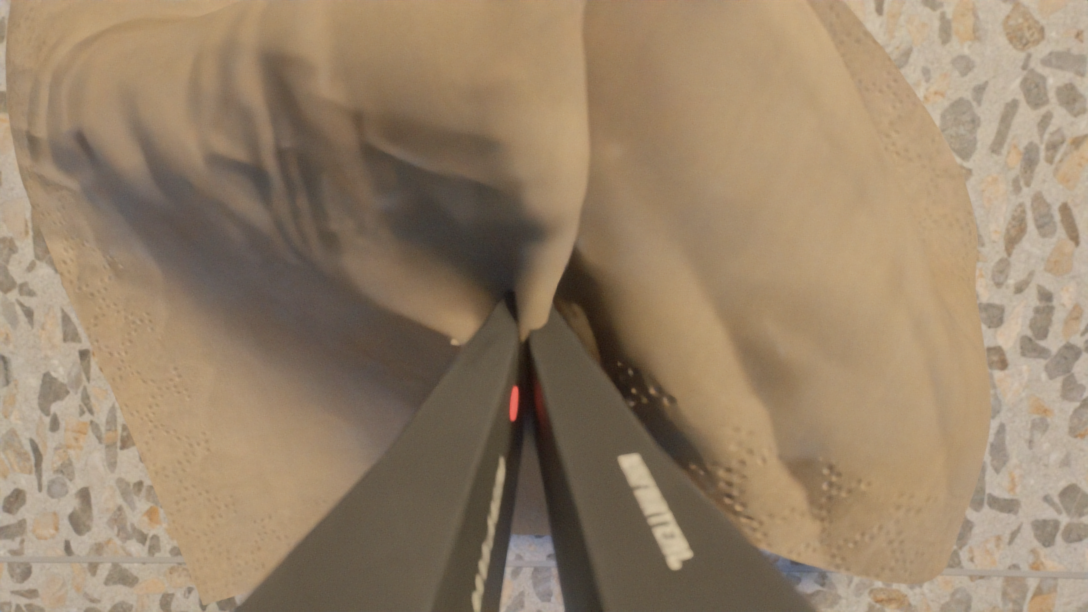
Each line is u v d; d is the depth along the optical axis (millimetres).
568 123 78
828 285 88
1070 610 176
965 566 176
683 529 63
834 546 115
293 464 182
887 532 116
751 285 88
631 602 57
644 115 81
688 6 73
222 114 109
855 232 86
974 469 128
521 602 185
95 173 151
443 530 64
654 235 88
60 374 183
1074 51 159
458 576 66
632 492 68
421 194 94
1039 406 170
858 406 99
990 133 162
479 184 86
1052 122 161
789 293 88
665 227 87
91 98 138
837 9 159
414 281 109
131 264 173
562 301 105
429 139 85
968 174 164
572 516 69
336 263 115
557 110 76
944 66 161
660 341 94
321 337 151
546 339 92
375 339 132
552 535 93
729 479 105
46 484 188
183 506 185
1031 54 159
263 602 58
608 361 102
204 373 179
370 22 83
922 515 116
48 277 180
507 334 93
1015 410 170
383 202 100
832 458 103
